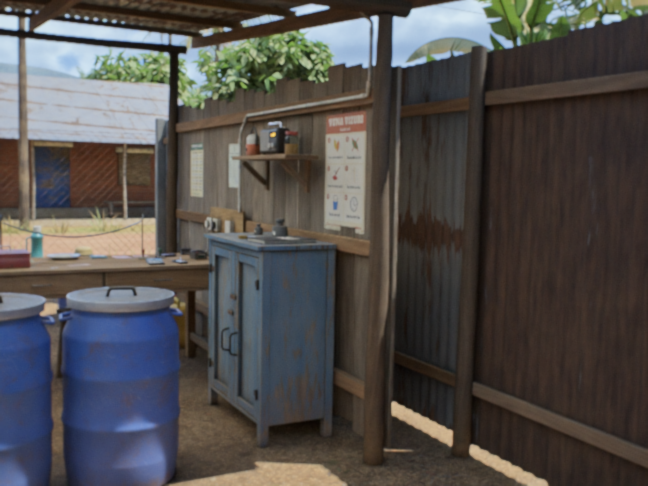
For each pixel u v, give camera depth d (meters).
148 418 3.150
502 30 9.494
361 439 3.894
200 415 4.229
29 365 2.939
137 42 6.213
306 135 4.273
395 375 4.331
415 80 4.068
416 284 4.105
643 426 2.806
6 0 5.112
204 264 4.899
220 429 4.004
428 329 4.032
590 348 3.039
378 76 3.392
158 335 3.162
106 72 41.910
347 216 3.868
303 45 31.153
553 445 3.224
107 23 6.362
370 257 3.472
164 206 8.493
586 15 7.602
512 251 3.427
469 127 3.530
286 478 3.373
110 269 4.627
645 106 2.769
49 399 3.087
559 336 3.181
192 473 3.408
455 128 3.778
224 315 4.239
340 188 3.928
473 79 3.499
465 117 3.703
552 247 3.212
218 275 4.314
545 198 3.240
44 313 7.161
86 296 3.260
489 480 3.396
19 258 4.507
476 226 3.543
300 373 3.824
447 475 3.444
